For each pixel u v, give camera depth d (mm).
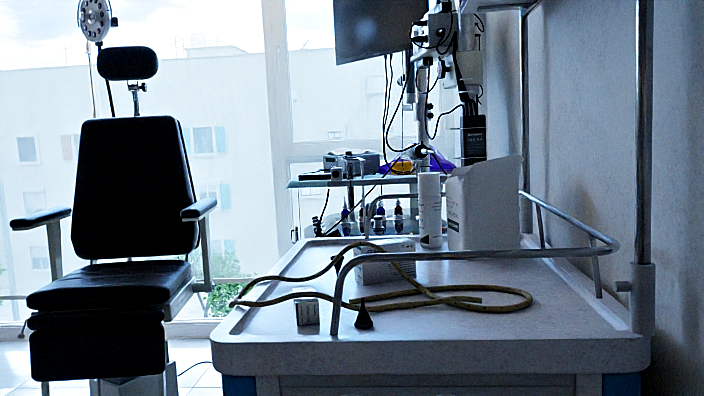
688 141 564
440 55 1698
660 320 644
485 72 1903
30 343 1876
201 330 3471
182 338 3484
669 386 628
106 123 2295
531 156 1272
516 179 1017
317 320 724
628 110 712
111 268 2168
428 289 835
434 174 1122
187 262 2283
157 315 1888
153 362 1881
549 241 1139
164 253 2289
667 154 611
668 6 595
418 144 1648
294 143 3258
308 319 722
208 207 2182
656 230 645
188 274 2237
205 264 2253
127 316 1875
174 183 2292
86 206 2273
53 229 2225
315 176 2680
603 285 830
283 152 3162
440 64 1584
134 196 2277
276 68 3210
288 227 3335
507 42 1505
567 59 966
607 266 810
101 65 2315
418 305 769
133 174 2283
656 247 647
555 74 1045
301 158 3277
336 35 2358
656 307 653
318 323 724
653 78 637
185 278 2180
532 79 1232
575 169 945
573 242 973
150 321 1886
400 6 2020
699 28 535
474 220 1012
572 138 955
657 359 656
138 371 1874
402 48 2037
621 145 740
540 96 1166
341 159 2780
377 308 758
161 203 2278
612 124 769
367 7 2172
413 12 1970
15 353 3378
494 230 1020
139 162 2287
